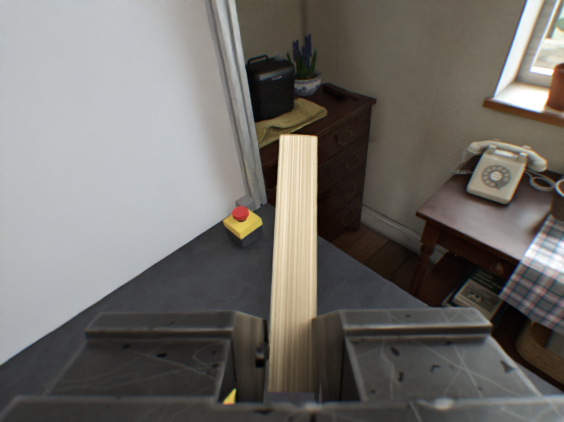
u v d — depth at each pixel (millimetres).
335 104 1462
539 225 944
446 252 1596
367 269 703
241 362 63
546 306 841
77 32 467
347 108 1421
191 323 54
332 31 1512
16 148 478
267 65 1209
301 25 1600
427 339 53
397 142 1574
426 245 1129
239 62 637
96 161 569
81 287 658
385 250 1894
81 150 543
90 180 576
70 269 624
